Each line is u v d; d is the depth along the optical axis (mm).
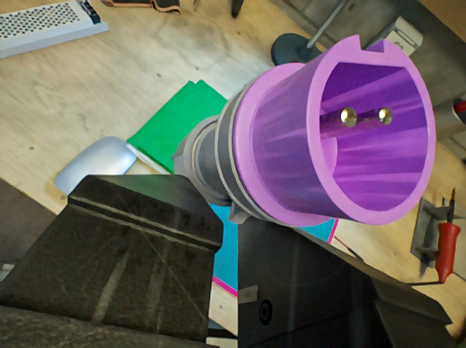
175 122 365
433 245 470
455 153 594
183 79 404
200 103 390
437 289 442
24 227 893
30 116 310
